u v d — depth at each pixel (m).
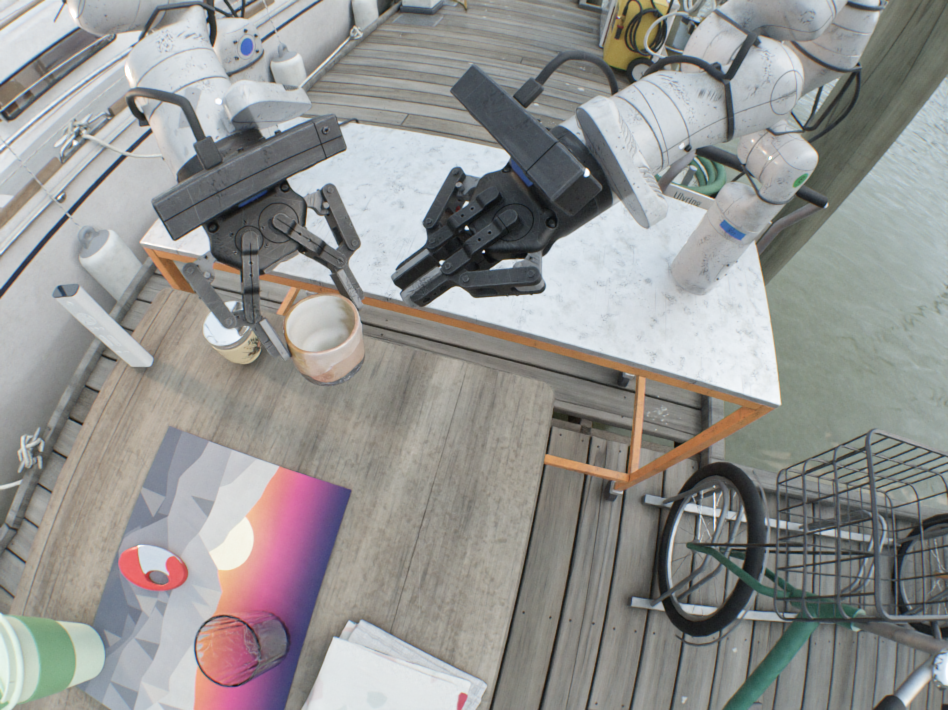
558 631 1.154
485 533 0.462
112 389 0.496
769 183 0.476
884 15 0.717
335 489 0.468
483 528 0.464
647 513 1.327
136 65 0.210
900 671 1.034
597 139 0.236
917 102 0.786
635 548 1.272
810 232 1.369
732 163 0.696
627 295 0.699
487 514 0.472
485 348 1.564
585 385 1.526
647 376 0.669
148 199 1.754
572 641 1.133
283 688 0.363
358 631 0.393
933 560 1.250
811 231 1.364
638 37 2.399
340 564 0.433
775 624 1.156
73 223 1.362
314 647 0.390
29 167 1.203
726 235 0.589
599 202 0.285
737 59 0.215
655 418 1.487
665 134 0.260
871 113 0.903
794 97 0.236
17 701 0.202
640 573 1.236
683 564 1.253
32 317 1.314
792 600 0.539
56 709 0.300
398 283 0.334
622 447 1.428
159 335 0.540
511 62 2.677
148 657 0.354
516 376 0.553
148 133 1.577
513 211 0.293
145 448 0.466
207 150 0.207
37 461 1.158
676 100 0.250
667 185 0.868
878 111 0.881
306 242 0.310
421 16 3.039
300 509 0.454
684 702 1.043
